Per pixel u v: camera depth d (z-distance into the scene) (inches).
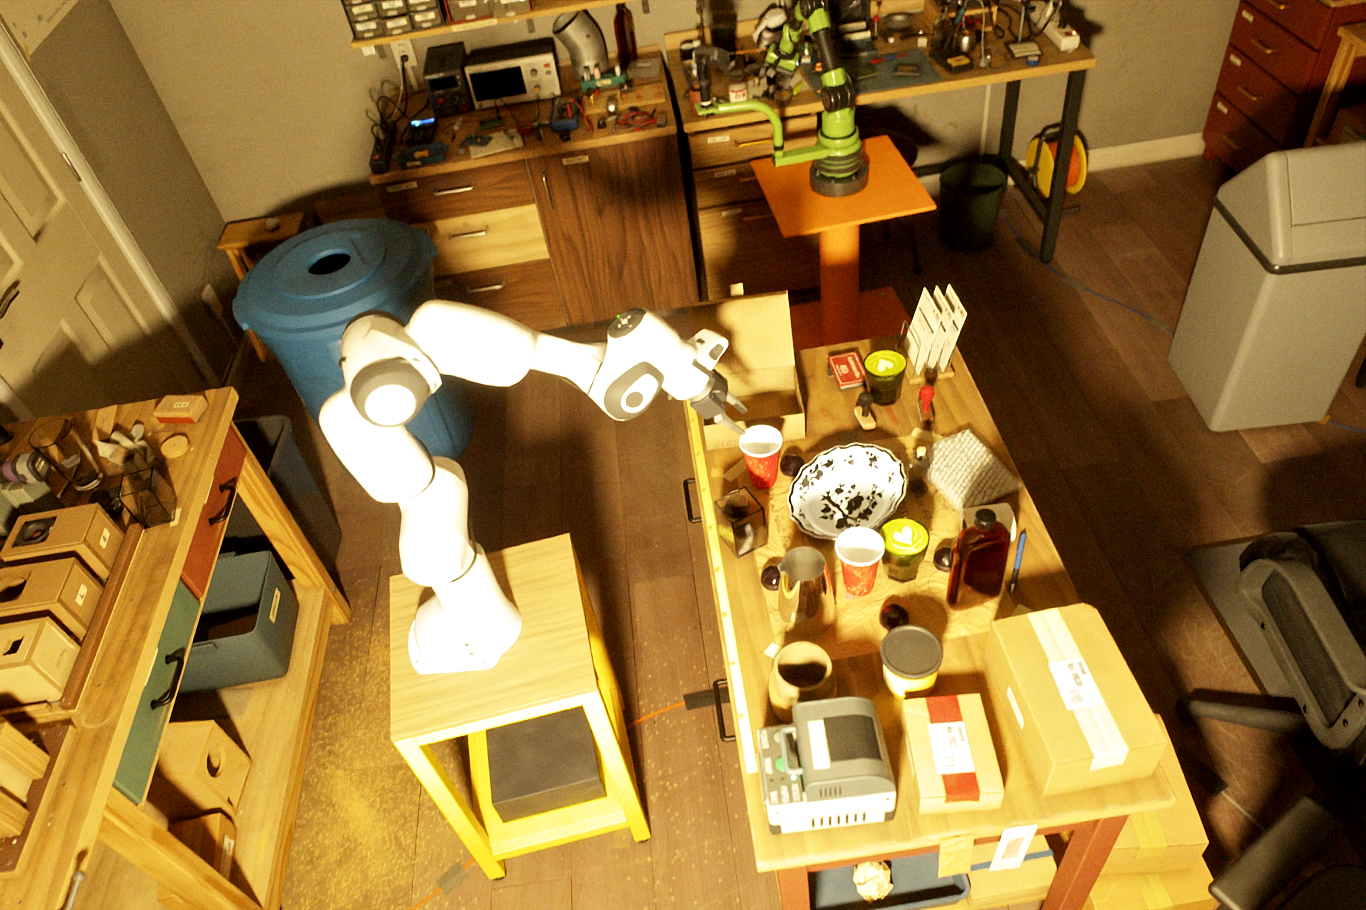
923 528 63.96
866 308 139.56
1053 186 133.76
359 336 55.54
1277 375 108.55
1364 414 114.66
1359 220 96.21
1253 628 96.88
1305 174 96.14
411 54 133.64
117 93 123.82
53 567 68.39
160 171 131.79
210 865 81.58
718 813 90.58
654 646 104.45
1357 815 83.10
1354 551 76.53
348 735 101.36
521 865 89.39
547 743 86.93
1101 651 55.31
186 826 84.37
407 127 129.37
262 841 86.33
